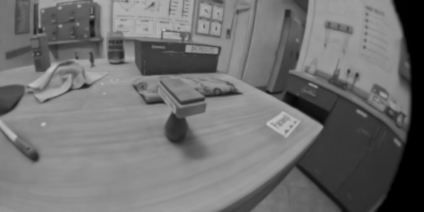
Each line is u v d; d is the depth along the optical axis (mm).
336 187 549
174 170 108
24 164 67
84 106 180
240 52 2166
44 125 123
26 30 1562
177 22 1785
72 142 114
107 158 108
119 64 442
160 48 331
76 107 174
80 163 95
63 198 61
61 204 56
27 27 1573
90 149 112
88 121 150
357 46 610
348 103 581
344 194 447
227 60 2439
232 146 141
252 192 95
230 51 2379
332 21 807
